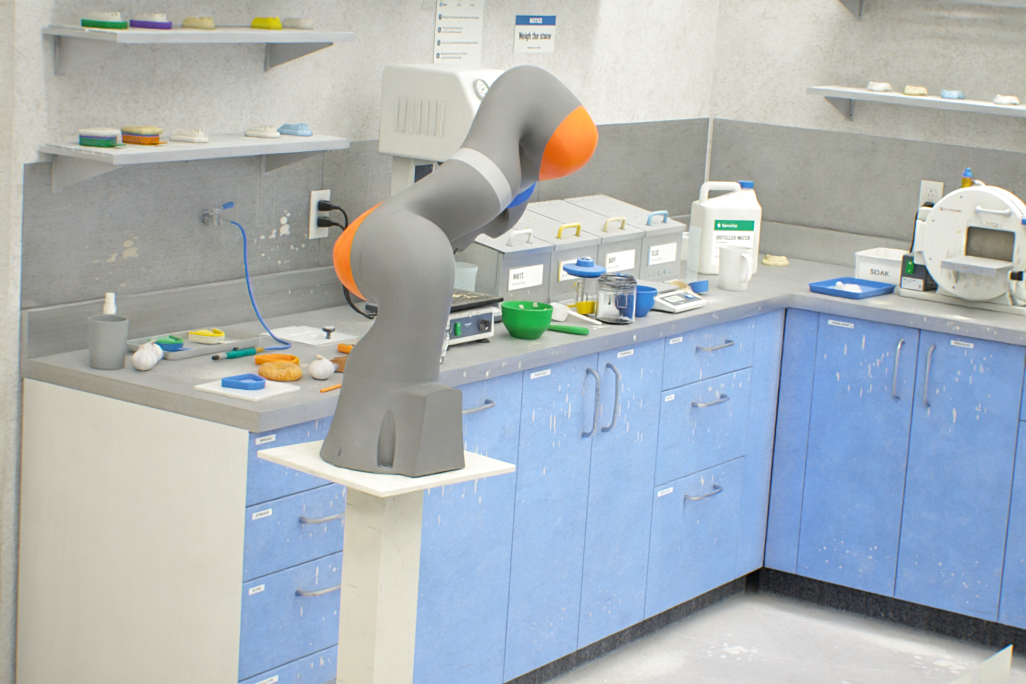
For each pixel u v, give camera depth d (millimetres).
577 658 5400
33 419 4379
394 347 3713
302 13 4982
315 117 5079
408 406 3720
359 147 5232
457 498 4697
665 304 5435
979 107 6005
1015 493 5628
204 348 4521
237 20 4796
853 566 5913
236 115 4841
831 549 5945
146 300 4645
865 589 5900
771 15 6564
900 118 6365
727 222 6118
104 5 4444
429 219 3820
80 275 4496
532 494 4959
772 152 6606
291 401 4150
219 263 4861
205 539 4149
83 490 4320
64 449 4338
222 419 4093
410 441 3715
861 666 5592
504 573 4907
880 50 6377
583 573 5214
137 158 4292
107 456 4273
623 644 5594
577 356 4990
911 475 5787
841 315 5827
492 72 5071
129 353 4499
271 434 4118
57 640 4409
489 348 4818
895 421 5796
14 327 4366
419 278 3679
